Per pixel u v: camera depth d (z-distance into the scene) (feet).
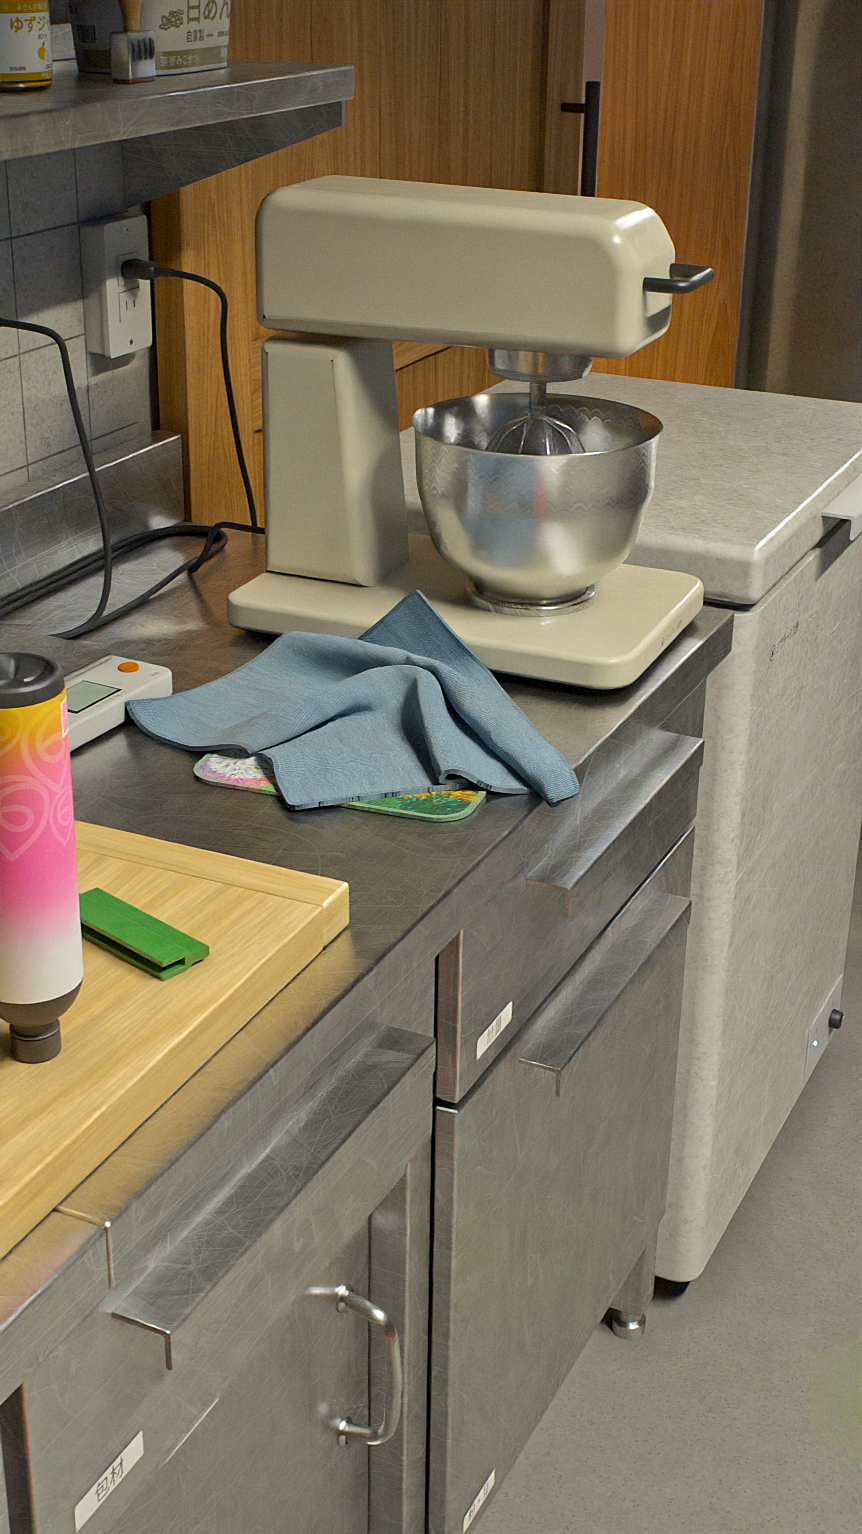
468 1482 5.042
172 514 6.334
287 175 6.628
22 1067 3.261
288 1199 3.434
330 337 5.327
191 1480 3.904
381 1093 3.737
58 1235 3.014
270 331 6.724
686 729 5.546
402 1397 4.672
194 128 5.782
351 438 5.316
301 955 3.741
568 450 5.577
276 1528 4.346
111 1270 3.078
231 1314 3.564
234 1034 3.543
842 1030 8.552
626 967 5.169
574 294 4.870
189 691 5.011
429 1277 4.755
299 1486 4.421
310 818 4.375
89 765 4.624
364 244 5.049
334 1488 4.619
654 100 11.806
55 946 3.153
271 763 4.537
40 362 5.753
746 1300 6.903
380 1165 4.081
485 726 4.668
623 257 4.799
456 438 5.505
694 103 11.709
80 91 4.692
